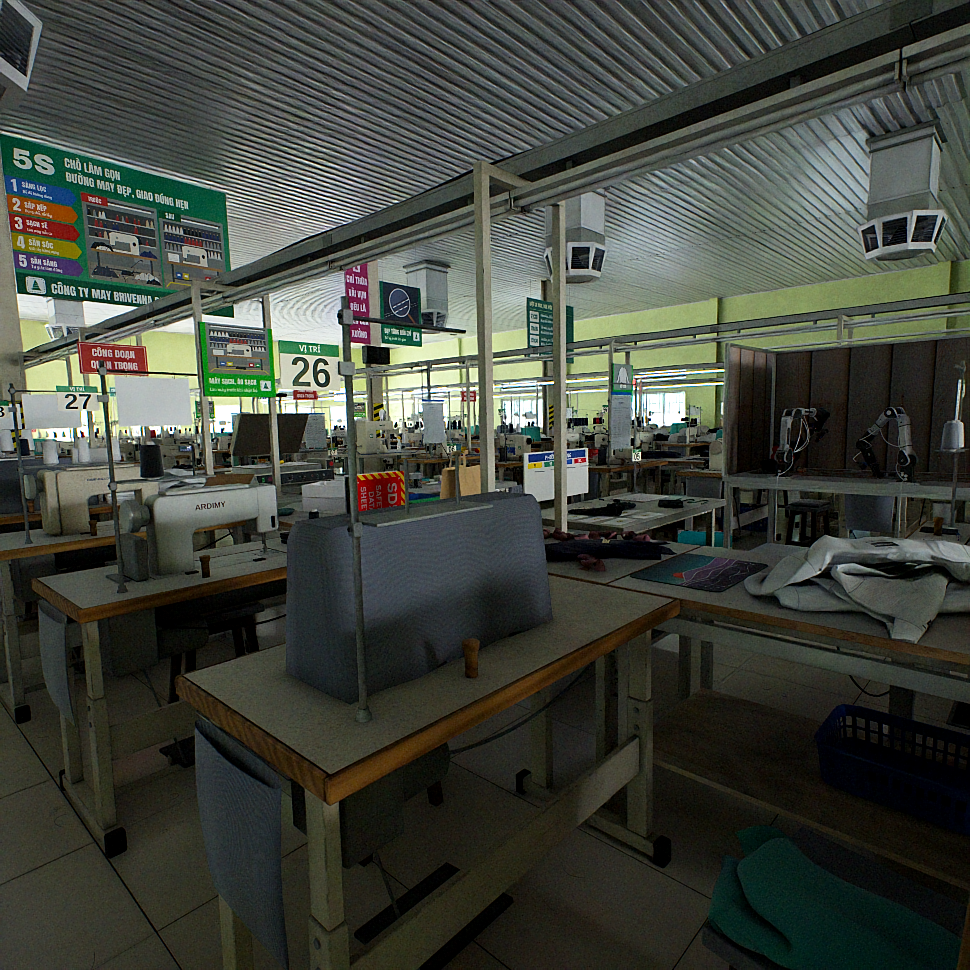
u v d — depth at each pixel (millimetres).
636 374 12626
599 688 1917
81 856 1802
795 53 1616
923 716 2509
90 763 2295
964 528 2555
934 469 4088
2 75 3842
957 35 1393
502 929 1505
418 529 1215
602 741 1929
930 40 1425
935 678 1291
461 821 1908
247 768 1031
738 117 1723
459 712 1041
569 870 1694
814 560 1496
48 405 2701
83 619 1687
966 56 1403
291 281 3411
